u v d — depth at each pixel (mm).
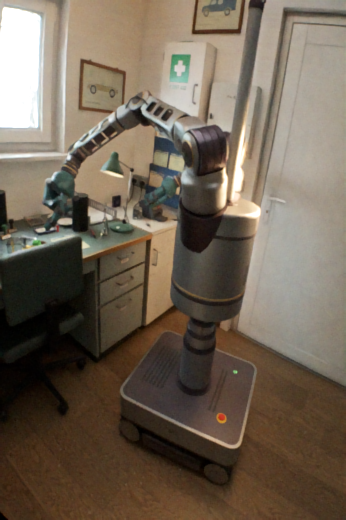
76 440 1281
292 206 1836
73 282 1253
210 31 1787
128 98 2165
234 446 1121
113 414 1456
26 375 1397
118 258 1600
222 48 1790
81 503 1035
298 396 1781
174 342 1633
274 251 1970
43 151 1780
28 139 1646
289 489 1238
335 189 1673
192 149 823
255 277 2089
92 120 1936
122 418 1314
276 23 1578
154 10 1991
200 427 1177
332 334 1869
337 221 1706
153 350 1546
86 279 1567
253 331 2201
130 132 2288
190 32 1882
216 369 1499
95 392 1556
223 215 960
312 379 1937
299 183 1780
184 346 1305
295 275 1925
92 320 1628
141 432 1305
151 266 1925
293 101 1686
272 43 1619
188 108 1858
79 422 1370
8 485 994
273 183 1867
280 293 2013
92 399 1511
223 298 1078
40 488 1038
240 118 986
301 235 1845
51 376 1583
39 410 1371
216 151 836
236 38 1726
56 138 1829
